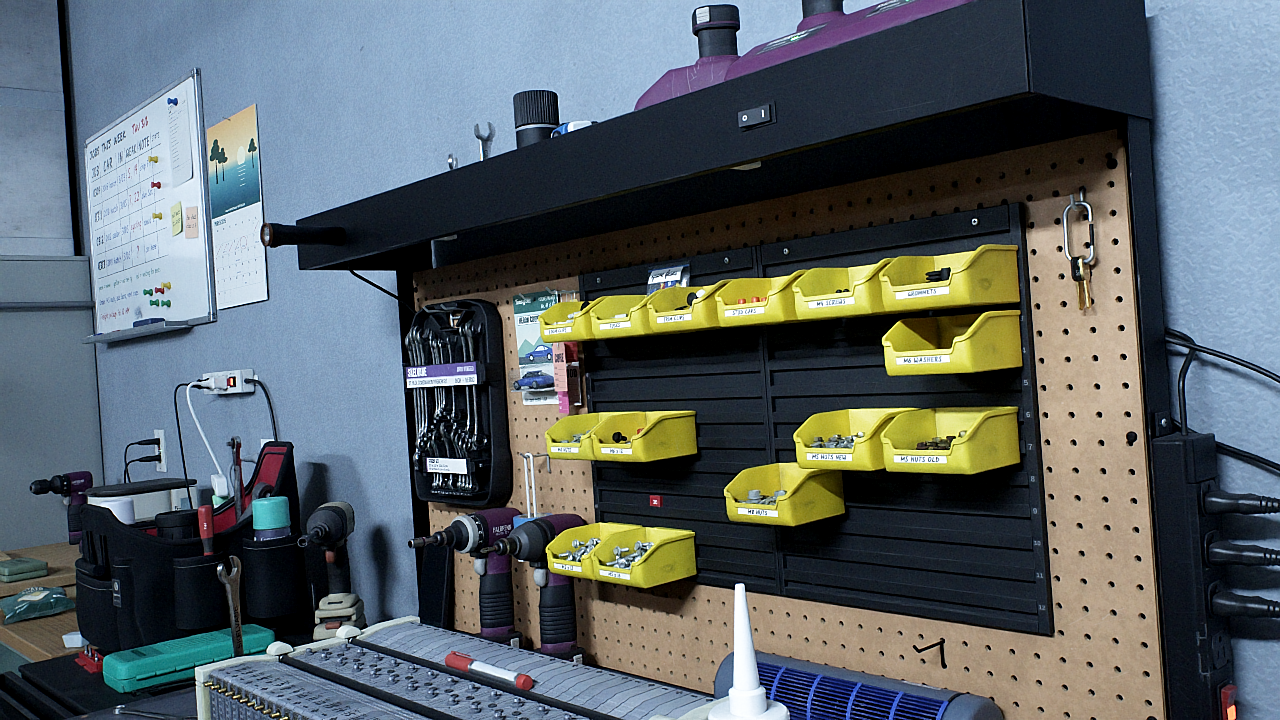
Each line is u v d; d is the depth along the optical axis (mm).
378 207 1508
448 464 1674
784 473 1220
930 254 1082
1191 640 888
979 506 1047
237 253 2466
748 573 1275
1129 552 952
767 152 983
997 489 1040
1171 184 961
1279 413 906
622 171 1129
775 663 1188
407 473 1967
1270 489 914
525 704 1047
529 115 1299
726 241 1289
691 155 1054
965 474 956
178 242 2726
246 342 2471
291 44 2230
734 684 639
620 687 1057
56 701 1752
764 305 1106
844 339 1165
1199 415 953
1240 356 926
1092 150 960
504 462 1619
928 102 858
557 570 1390
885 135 1179
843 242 1151
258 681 1169
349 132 2066
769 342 1234
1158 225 971
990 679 1059
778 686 1162
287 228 1522
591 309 1318
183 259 2706
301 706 1068
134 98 2948
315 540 1799
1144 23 938
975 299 948
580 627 1532
